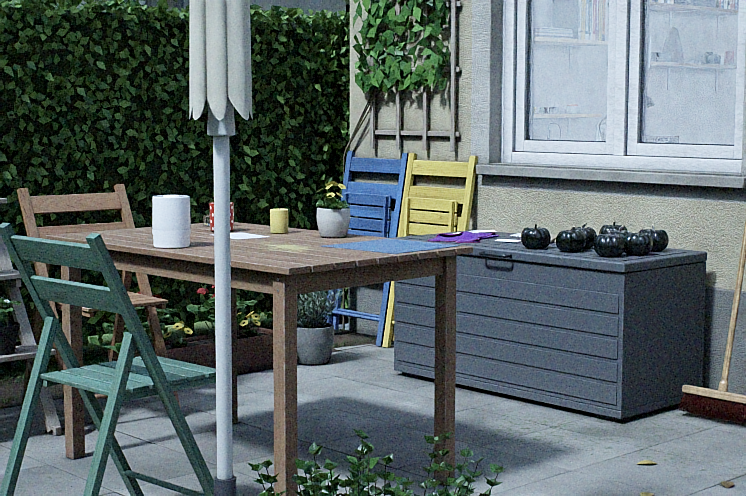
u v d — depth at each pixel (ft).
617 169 17.657
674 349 16.181
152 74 19.292
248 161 20.641
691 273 16.304
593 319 15.684
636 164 17.832
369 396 17.031
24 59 17.998
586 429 15.294
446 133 19.876
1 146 17.746
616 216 17.743
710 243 16.689
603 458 14.046
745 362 16.417
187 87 19.905
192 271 12.235
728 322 16.555
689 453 14.244
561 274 16.012
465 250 12.706
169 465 13.739
